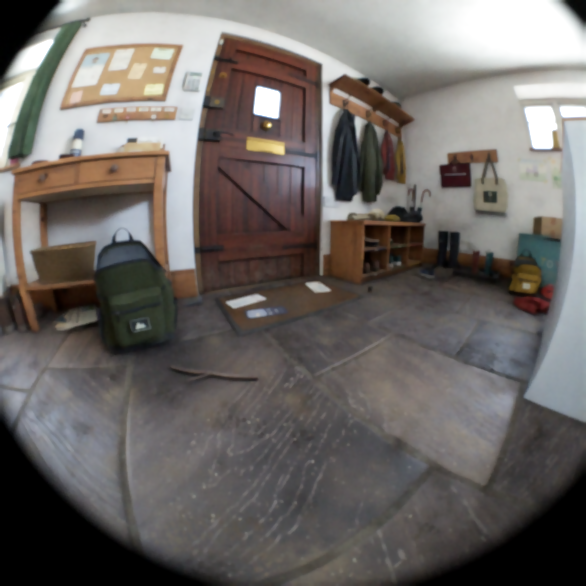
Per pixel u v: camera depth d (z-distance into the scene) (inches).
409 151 90.86
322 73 59.57
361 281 59.79
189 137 40.82
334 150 64.58
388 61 58.81
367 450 11.73
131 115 30.14
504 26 18.85
